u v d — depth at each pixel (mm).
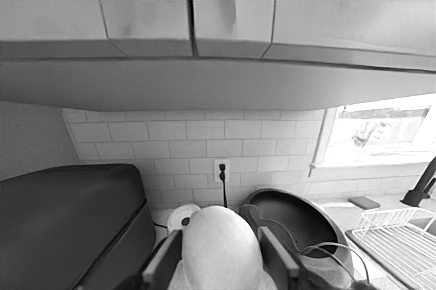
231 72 106
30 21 58
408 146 569
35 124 294
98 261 165
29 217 109
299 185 493
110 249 182
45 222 111
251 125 399
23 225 102
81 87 133
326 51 75
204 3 61
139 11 60
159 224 407
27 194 144
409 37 72
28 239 98
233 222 74
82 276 141
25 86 122
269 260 63
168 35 64
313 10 65
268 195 447
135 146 396
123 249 205
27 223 104
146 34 63
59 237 116
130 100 213
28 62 79
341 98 203
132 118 367
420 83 122
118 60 83
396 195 540
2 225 97
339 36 69
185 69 99
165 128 384
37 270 99
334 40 70
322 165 437
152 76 111
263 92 174
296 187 495
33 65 82
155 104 263
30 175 203
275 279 56
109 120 364
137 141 391
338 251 207
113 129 373
